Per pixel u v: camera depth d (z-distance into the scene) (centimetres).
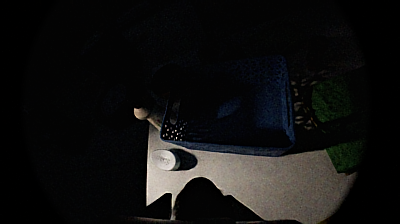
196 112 46.3
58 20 338.8
